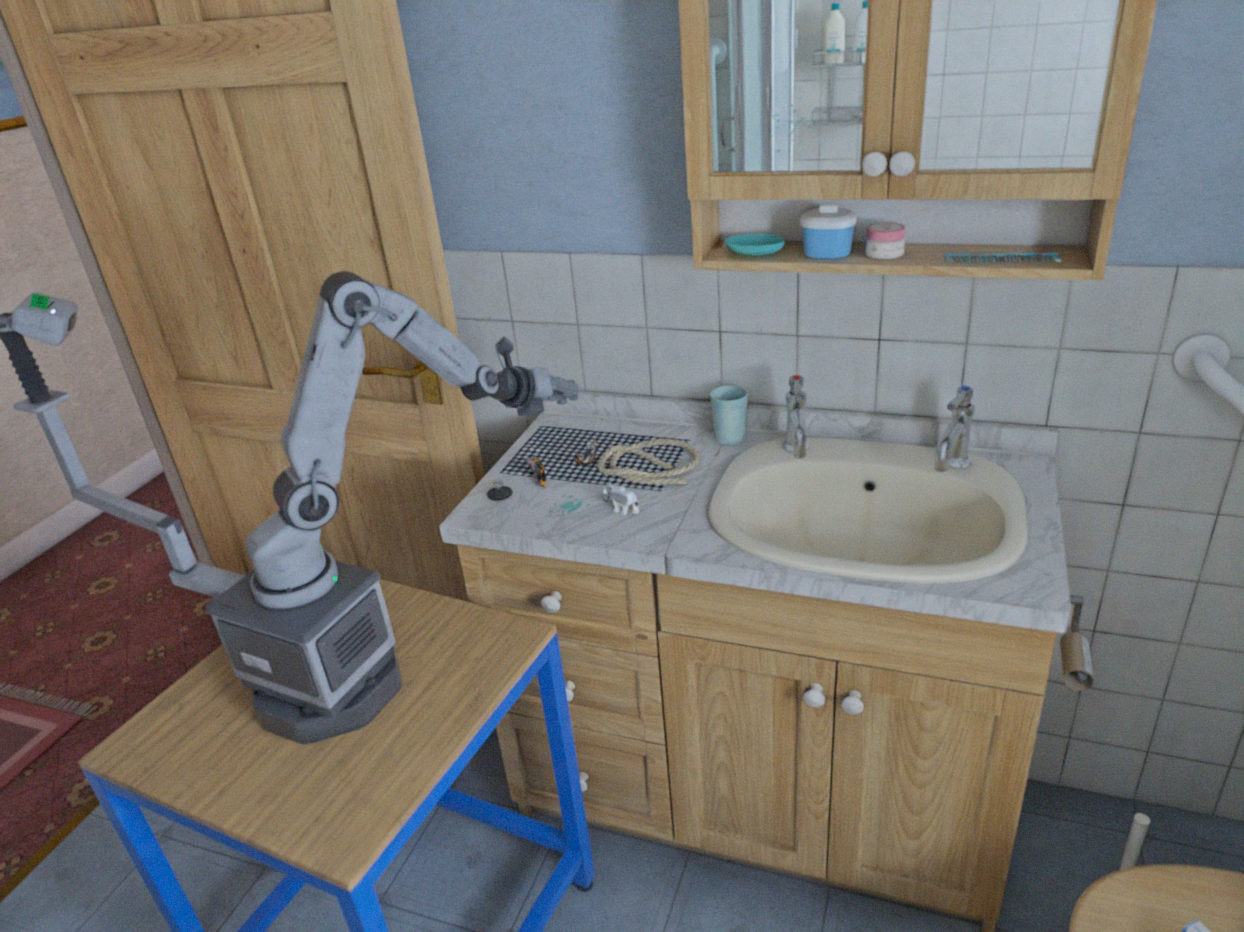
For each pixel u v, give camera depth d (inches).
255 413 81.78
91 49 68.24
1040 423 63.85
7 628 112.90
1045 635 52.17
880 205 60.08
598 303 70.98
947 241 59.79
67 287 128.02
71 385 130.11
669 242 66.70
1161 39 50.77
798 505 67.06
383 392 75.37
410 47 65.92
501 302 73.97
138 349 83.36
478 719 54.33
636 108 62.59
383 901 75.26
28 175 121.09
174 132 69.92
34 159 121.65
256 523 90.72
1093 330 59.53
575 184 66.91
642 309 69.94
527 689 70.55
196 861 80.31
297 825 48.67
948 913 70.03
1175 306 57.15
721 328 68.49
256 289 74.19
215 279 76.08
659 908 72.59
